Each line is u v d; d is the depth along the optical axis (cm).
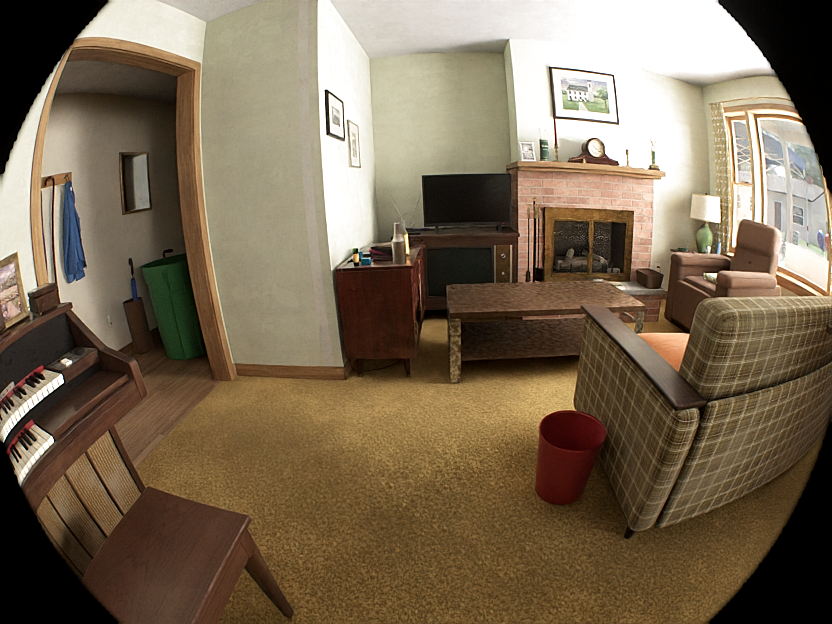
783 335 68.5
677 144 286.7
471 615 79.8
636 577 78.9
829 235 108.9
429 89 300.7
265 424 179.7
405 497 131.3
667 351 116.4
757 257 203.0
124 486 87.9
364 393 209.3
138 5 90.6
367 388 214.6
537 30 223.3
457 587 90.5
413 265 201.5
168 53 133.9
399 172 328.3
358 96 260.5
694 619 47.5
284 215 197.3
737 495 81.9
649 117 282.8
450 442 163.1
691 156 287.8
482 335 240.0
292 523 117.2
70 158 178.1
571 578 86.6
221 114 180.2
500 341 229.0
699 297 218.6
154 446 153.2
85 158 196.8
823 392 65.6
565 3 169.0
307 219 197.0
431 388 211.3
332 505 127.3
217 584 49.1
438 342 273.8
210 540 58.5
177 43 139.8
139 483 95.0
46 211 162.4
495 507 122.6
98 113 197.1
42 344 62.8
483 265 293.1
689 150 286.1
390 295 205.0
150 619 32.8
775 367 72.9
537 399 191.1
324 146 188.8
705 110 265.6
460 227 339.6
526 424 170.9
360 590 90.5
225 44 164.9
